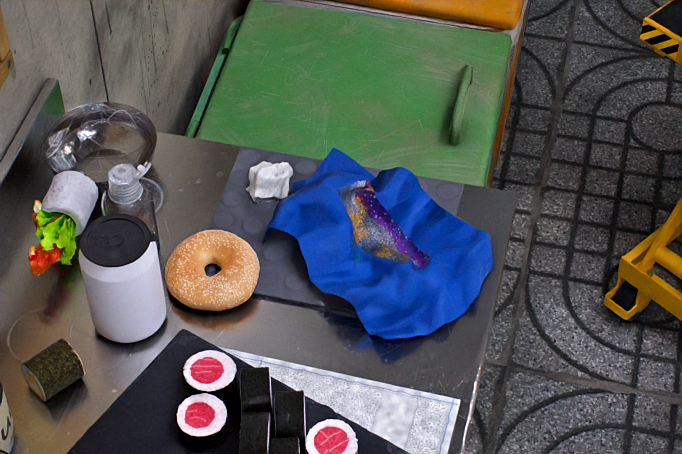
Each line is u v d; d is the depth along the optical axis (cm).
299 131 170.8
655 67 265.5
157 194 134.3
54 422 116.9
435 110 173.3
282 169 133.4
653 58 267.2
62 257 126.7
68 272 127.8
